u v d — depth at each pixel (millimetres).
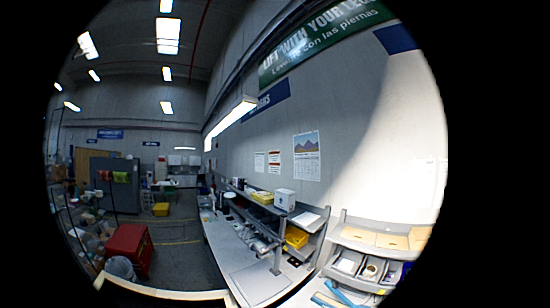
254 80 1742
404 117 245
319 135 820
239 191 1541
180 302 346
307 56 827
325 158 768
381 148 404
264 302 360
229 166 2556
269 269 678
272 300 370
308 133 912
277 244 646
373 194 421
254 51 1533
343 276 292
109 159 2021
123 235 895
